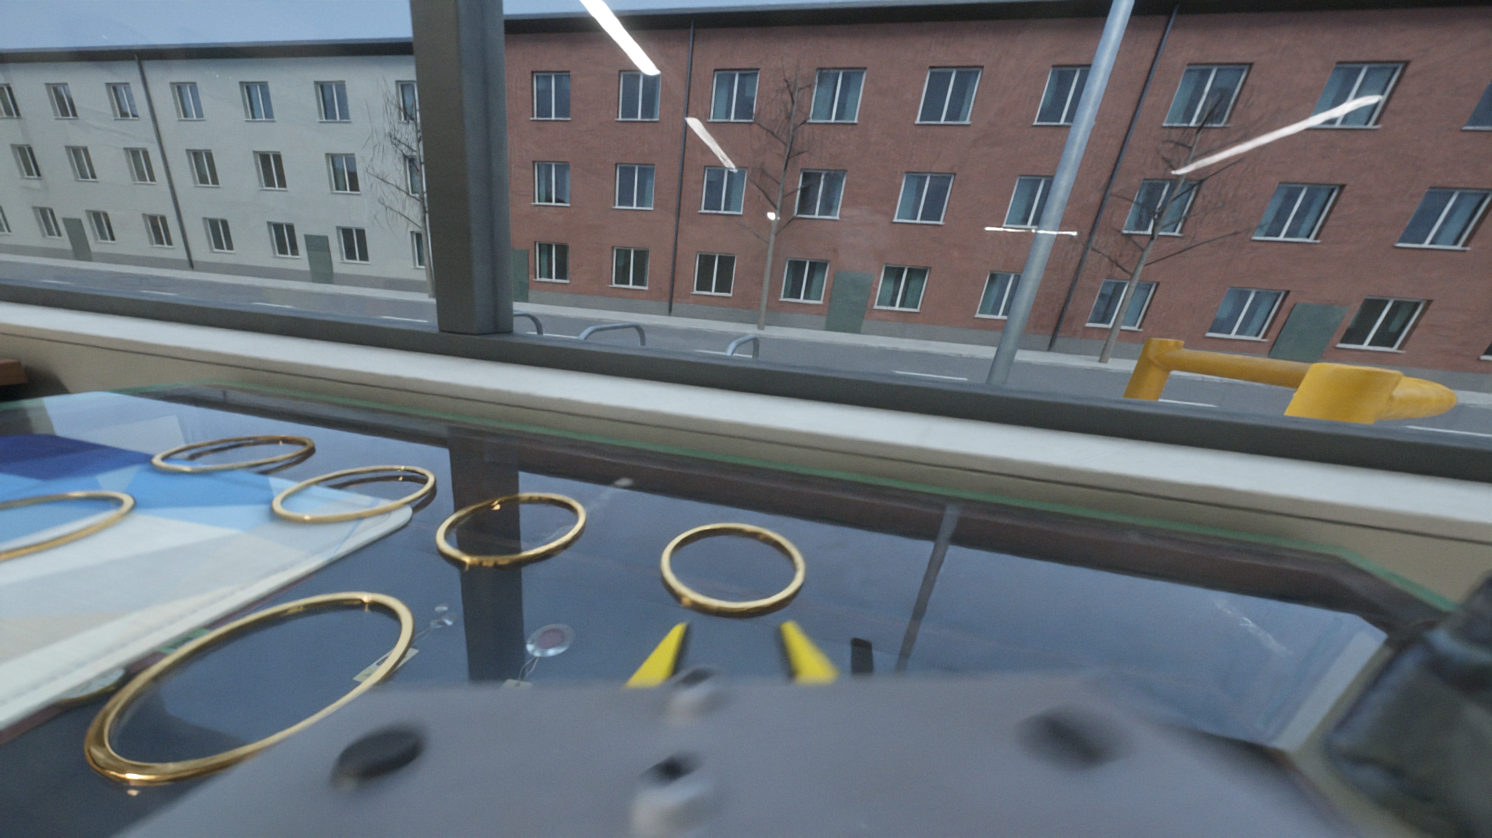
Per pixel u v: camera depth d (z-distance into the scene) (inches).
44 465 10.27
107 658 5.64
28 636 5.86
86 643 5.83
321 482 10.48
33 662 5.51
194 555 7.66
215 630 6.13
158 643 5.91
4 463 10.21
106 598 6.59
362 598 6.95
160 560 7.47
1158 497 13.24
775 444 15.19
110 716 4.91
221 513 8.95
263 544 8.10
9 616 6.14
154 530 8.25
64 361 21.74
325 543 8.28
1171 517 13.15
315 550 8.05
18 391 23.24
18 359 22.45
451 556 8.18
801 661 3.90
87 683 5.37
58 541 7.60
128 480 9.91
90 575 7.01
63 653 5.66
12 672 5.36
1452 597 12.24
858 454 14.86
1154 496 13.30
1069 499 13.62
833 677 3.56
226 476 10.44
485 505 10.12
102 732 4.74
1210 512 12.89
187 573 7.23
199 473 10.48
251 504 9.36
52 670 5.43
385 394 18.09
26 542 7.65
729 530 10.00
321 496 9.90
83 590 6.70
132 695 5.20
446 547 8.38
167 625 6.20
